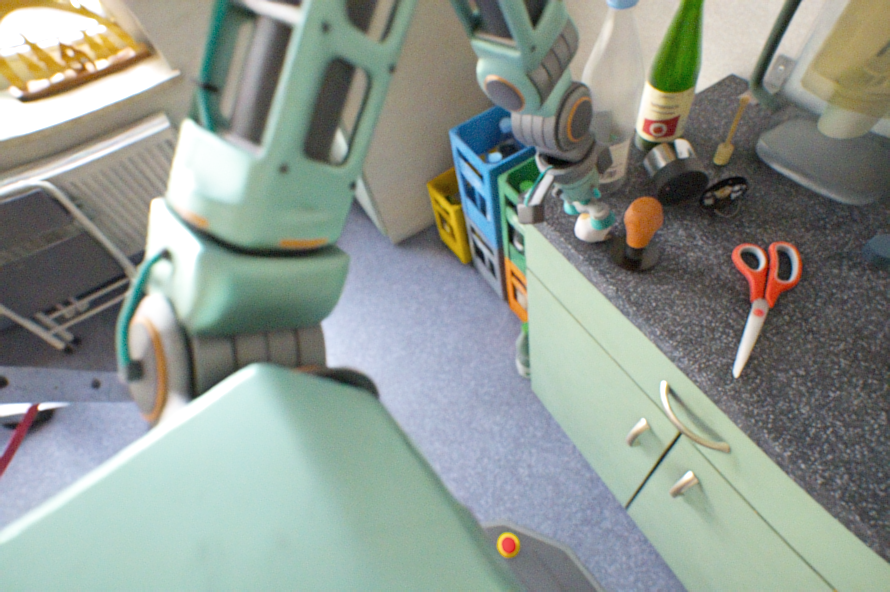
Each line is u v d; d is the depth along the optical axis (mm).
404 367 1680
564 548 1094
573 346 966
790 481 578
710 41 901
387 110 1547
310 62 245
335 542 190
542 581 1067
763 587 798
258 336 311
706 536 885
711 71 929
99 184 1737
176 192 281
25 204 1616
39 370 1353
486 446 1493
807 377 579
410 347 1719
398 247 1977
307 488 203
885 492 514
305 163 270
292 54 241
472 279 1833
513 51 420
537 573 1076
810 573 657
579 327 887
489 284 1808
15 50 1656
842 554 579
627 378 822
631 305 665
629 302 668
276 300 292
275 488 205
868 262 645
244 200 260
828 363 584
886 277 631
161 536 202
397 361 1697
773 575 746
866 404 556
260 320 297
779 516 640
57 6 1628
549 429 1490
